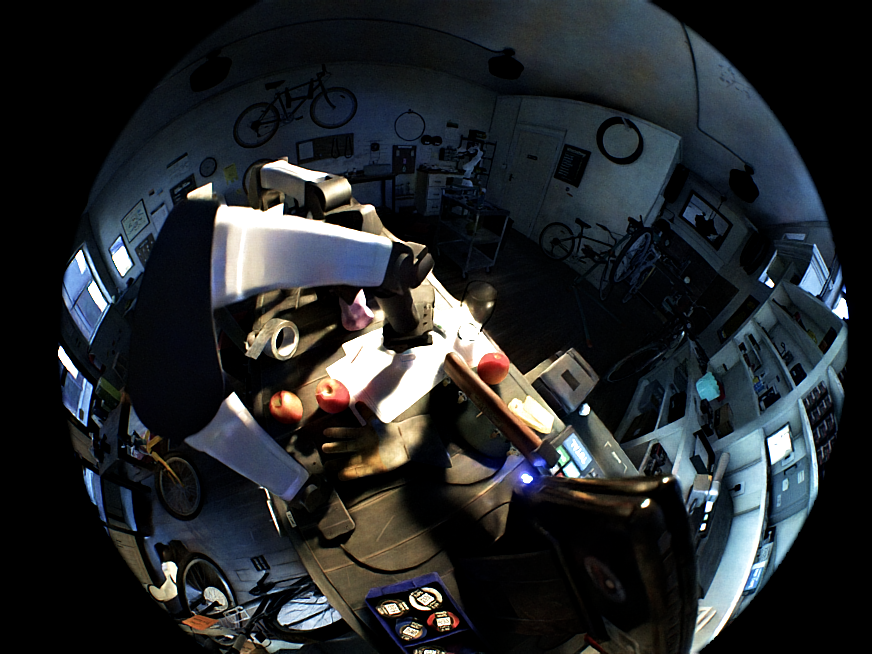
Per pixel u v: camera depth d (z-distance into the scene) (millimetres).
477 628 129
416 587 173
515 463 378
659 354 1187
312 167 1906
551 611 102
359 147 2074
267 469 128
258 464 116
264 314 511
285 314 525
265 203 276
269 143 1170
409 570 217
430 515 296
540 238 3012
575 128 1628
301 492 180
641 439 870
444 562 237
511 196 3334
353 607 133
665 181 1159
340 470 304
